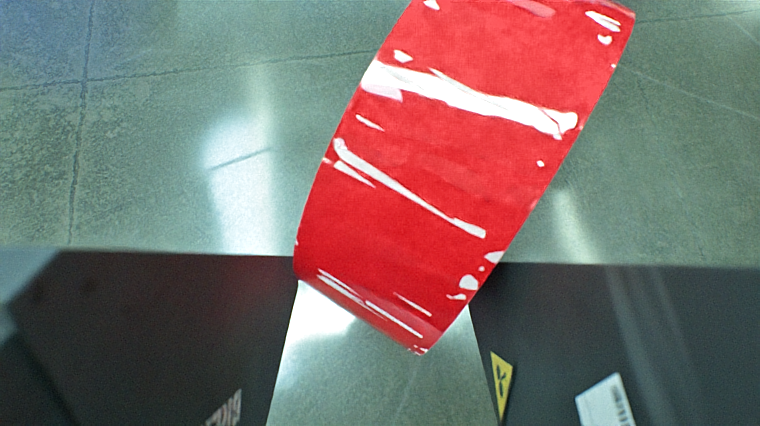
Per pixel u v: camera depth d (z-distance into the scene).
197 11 0.285
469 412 0.208
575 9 0.084
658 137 0.252
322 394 0.211
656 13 0.279
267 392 0.086
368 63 0.270
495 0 0.082
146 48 0.276
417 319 0.093
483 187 0.077
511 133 0.075
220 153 0.252
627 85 0.263
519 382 0.076
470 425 0.206
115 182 0.248
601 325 0.050
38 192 0.246
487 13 0.080
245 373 0.070
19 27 0.283
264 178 0.247
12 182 0.249
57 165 0.252
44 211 0.243
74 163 0.252
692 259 0.229
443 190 0.078
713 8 0.280
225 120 0.259
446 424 0.206
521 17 0.081
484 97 0.077
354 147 0.081
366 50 0.273
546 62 0.077
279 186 0.245
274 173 0.248
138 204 0.243
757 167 0.245
